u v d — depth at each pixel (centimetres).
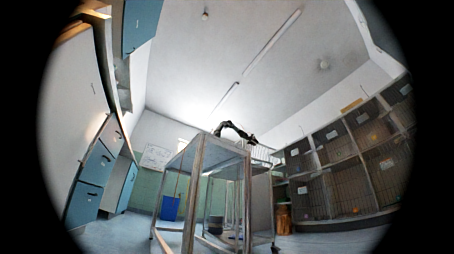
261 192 232.3
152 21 96.5
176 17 153.4
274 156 297.4
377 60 136.5
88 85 34.9
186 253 36.0
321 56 185.7
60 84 20.8
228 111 330.3
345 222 99.8
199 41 187.6
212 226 108.3
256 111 324.0
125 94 147.0
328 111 233.1
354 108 134.0
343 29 136.9
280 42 179.6
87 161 45.2
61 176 27.0
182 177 304.4
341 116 150.0
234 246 67.6
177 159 100.0
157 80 254.1
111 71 43.9
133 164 159.5
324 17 131.9
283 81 242.9
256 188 231.1
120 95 148.3
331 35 151.2
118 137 82.3
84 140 41.6
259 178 248.0
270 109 314.3
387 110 91.8
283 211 159.2
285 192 258.3
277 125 367.1
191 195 50.1
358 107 128.8
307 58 194.6
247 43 187.6
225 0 135.2
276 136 355.6
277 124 363.9
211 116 339.5
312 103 277.6
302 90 255.6
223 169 122.6
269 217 210.6
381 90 101.2
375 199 79.0
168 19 154.7
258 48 193.0
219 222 111.3
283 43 180.2
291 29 159.2
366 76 166.1
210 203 302.7
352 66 184.9
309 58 193.8
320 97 260.5
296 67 213.1
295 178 198.9
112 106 61.6
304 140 206.9
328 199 132.4
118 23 59.2
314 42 168.4
